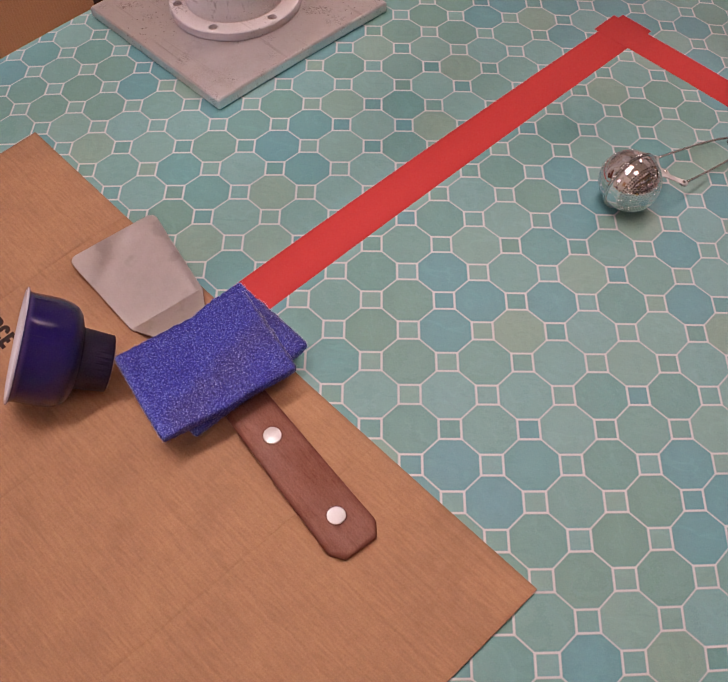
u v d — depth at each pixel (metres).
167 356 0.564
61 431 0.571
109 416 0.578
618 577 0.524
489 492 0.555
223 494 0.549
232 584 0.517
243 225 0.674
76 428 0.573
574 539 0.538
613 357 0.611
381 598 0.513
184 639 0.498
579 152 0.721
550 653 0.499
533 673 0.493
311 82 0.765
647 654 0.498
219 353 0.566
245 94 0.757
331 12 0.803
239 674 0.487
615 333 0.622
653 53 0.795
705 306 0.636
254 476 0.556
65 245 0.658
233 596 0.513
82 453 0.563
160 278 0.636
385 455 0.564
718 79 0.778
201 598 0.512
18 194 0.687
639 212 0.685
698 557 0.530
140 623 0.503
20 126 0.738
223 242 0.665
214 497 0.548
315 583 0.518
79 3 1.792
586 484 0.558
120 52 0.791
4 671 0.484
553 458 0.569
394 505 0.546
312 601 0.512
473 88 0.763
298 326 0.624
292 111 0.745
